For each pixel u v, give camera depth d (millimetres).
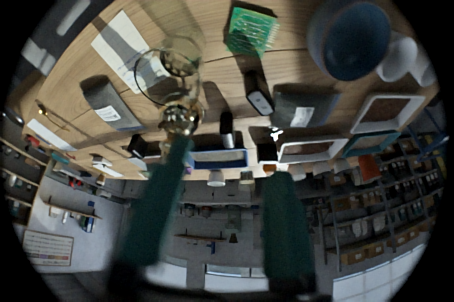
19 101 557
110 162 643
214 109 321
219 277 1754
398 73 116
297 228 64
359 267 1177
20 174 774
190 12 144
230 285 1650
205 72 236
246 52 193
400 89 182
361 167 489
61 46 642
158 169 59
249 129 382
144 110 321
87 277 1811
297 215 70
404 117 224
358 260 1041
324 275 1326
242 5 135
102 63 194
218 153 475
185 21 155
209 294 50
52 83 197
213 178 610
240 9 136
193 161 546
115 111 278
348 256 1126
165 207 50
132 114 322
